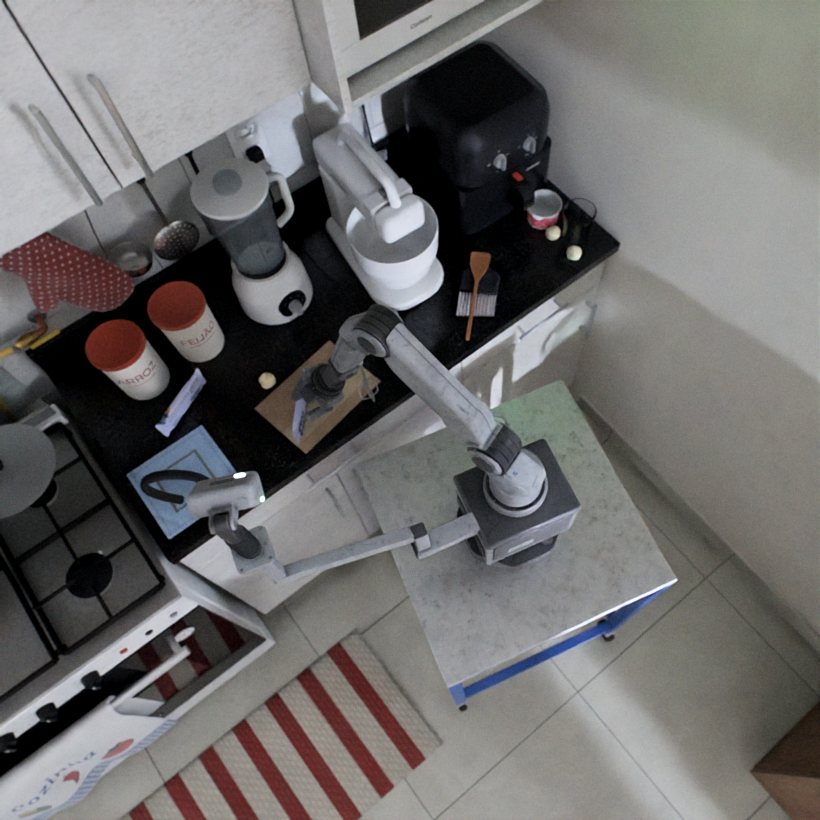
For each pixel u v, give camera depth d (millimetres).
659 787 2081
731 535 2238
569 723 2155
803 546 1938
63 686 1415
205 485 984
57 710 1432
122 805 2089
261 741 2147
